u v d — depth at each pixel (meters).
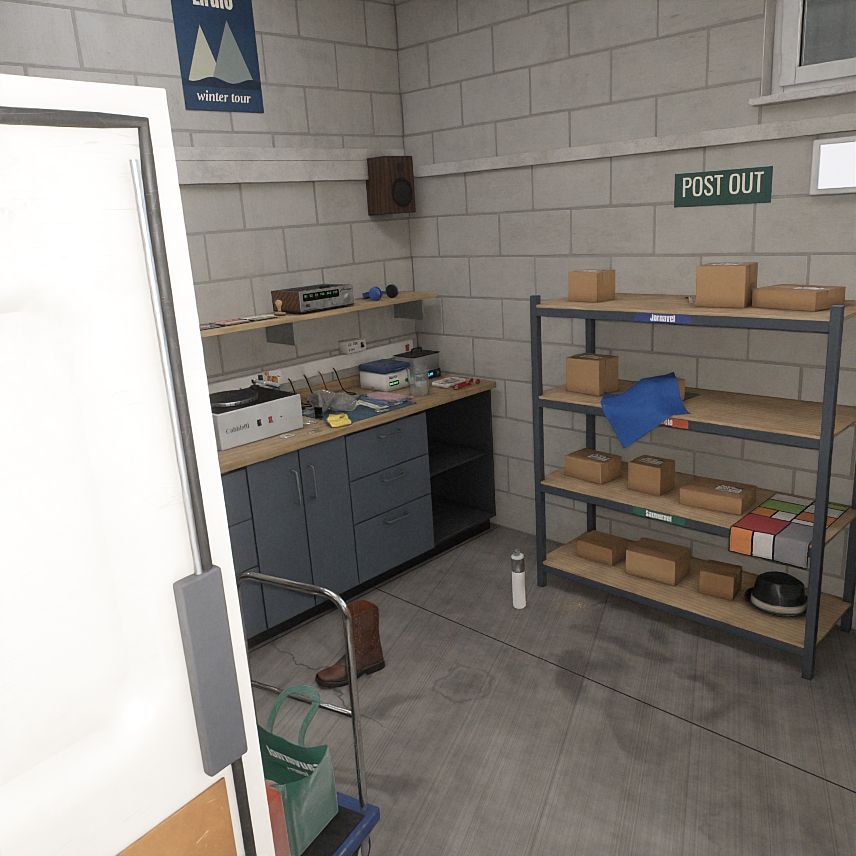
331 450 3.572
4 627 0.714
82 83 0.682
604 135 3.581
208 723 0.860
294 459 3.428
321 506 3.579
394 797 2.548
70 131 0.679
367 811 2.271
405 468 3.938
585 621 3.536
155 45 3.364
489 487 4.528
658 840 2.310
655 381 3.313
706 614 3.260
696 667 3.139
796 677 3.033
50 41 3.068
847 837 2.277
